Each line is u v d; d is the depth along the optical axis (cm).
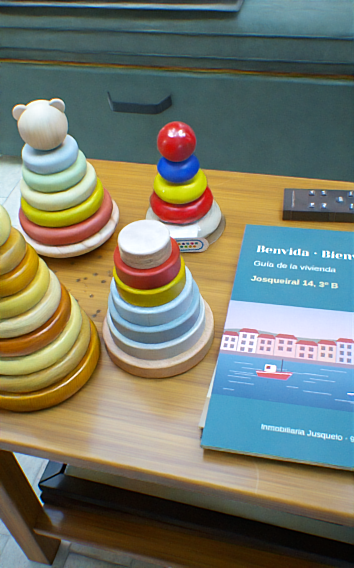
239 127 139.4
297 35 120.8
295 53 123.5
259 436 55.5
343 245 72.0
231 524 76.8
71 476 83.2
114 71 137.8
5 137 160.0
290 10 122.1
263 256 71.8
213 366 63.4
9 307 54.4
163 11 127.0
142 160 153.5
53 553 91.3
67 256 74.3
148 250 55.3
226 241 76.7
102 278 73.9
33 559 91.2
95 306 70.8
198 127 142.2
